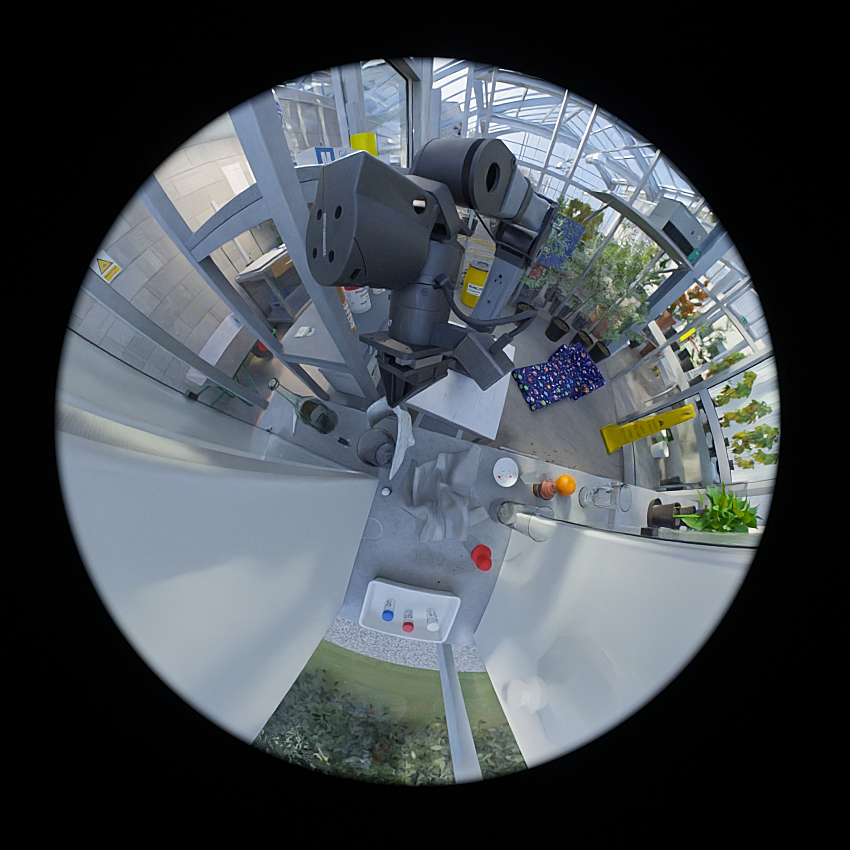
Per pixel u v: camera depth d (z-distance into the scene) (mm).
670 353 874
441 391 502
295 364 519
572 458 1203
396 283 94
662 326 1000
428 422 965
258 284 1210
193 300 632
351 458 425
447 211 63
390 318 143
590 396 1424
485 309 311
